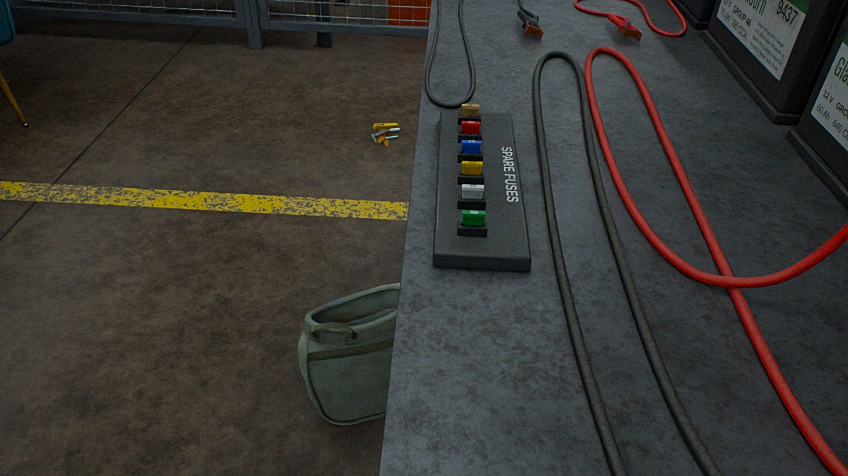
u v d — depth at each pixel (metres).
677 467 0.381
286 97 2.193
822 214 0.596
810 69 0.704
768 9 0.773
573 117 0.746
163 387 1.191
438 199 0.575
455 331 0.464
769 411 0.415
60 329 1.303
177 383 1.199
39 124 1.987
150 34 2.618
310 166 1.834
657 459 0.385
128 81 2.254
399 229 1.599
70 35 2.581
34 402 1.160
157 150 1.881
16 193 1.684
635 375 0.436
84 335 1.291
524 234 0.535
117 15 2.484
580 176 0.641
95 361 1.238
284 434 1.114
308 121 2.056
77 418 1.134
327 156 1.882
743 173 0.652
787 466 0.384
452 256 0.513
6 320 1.320
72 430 1.114
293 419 1.139
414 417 0.404
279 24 2.466
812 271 0.529
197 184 1.742
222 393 1.182
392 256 1.511
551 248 0.546
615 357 0.448
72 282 1.416
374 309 1.089
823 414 0.415
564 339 0.461
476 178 0.589
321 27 2.463
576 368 0.439
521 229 0.540
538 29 0.938
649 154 0.679
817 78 0.710
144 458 1.073
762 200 0.613
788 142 0.706
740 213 0.594
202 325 1.319
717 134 0.718
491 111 0.756
